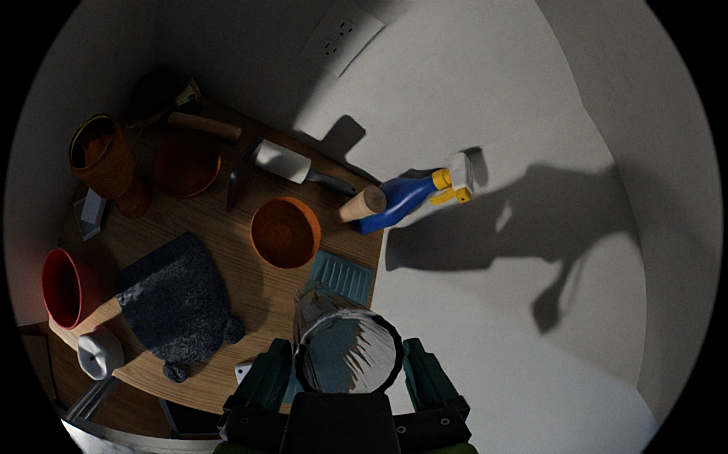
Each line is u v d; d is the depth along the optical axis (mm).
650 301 67
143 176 245
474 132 333
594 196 170
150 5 95
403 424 61
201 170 308
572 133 209
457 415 61
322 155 474
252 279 336
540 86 207
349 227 474
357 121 372
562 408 109
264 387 88
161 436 441
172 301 229
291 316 359
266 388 88
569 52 122
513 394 169
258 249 321
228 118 358
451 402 77
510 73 212
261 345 314
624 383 59
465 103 286
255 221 326
